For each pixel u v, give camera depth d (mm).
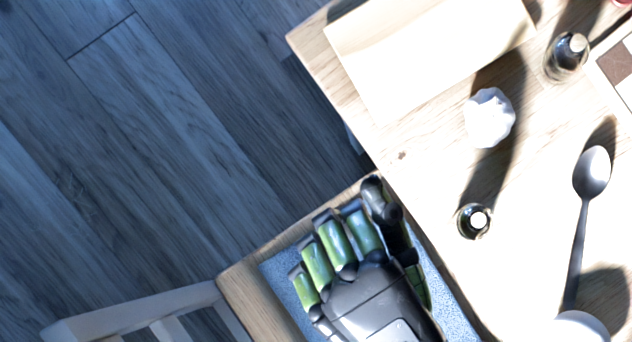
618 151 918
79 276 1591
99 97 1563
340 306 565
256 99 1588
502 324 926
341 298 563
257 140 1595
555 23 899
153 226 1594
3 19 1537
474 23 876
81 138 1567
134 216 1589
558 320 888
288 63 1587
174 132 1581
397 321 570
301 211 1616
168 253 1601
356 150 1591
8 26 1539
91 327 805
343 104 886
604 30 904
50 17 1543
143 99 1570
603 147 892
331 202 1179
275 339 1191
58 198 1574
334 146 1609
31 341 1595
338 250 568
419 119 895
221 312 1200
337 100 886
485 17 877
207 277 1612
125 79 1564
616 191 923
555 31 899
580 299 931
